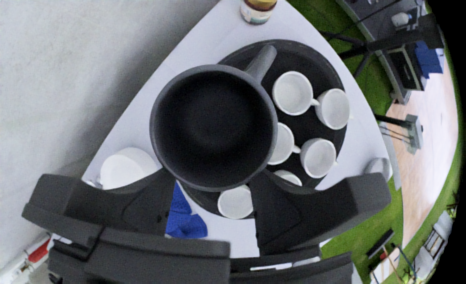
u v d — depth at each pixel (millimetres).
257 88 93
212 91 173
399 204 740
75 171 821
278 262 58
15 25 144
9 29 139
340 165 342
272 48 108
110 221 58
